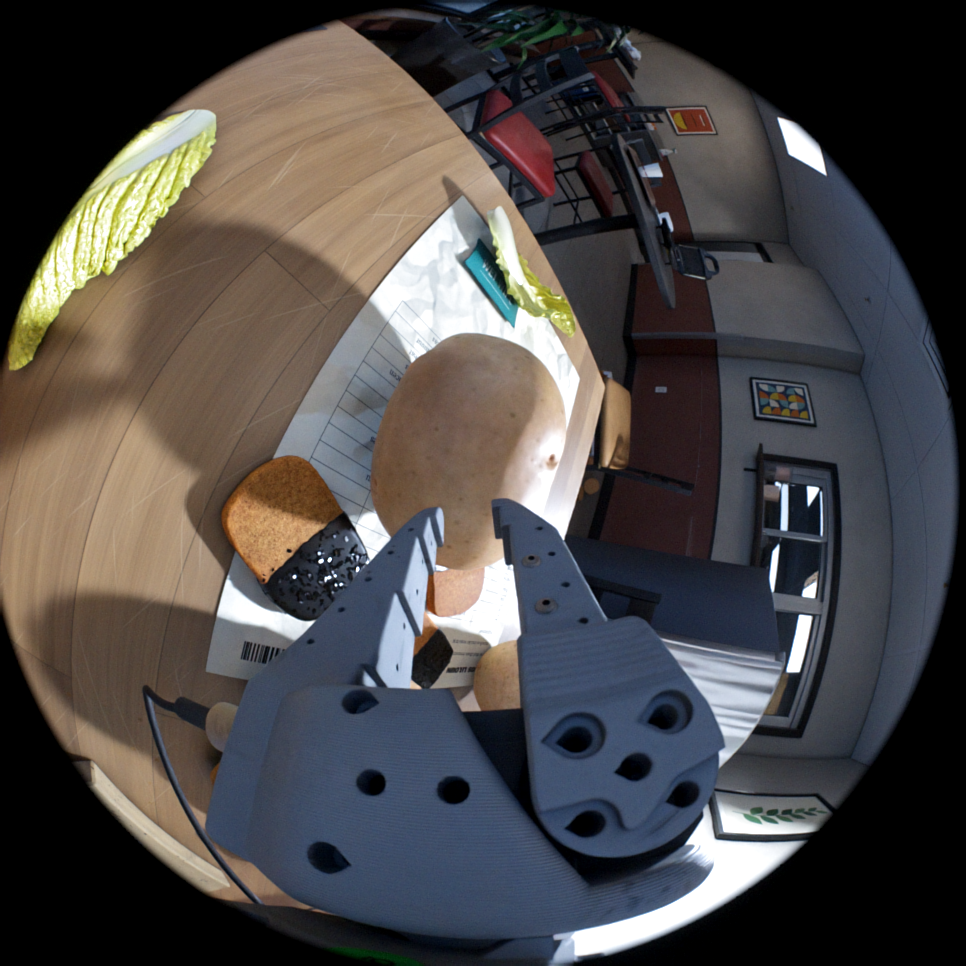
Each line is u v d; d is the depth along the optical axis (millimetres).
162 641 75
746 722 445
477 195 175
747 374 2274
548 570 66
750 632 535
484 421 105
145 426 71
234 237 78
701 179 2387
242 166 65
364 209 118
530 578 65
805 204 1215
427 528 89
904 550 714
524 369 108
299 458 113
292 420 116
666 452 2490
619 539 2406
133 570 69
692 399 2537
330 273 116
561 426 120
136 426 68
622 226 1079
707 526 2041
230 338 91
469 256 178
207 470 92
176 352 75
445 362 110
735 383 2325
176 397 79
